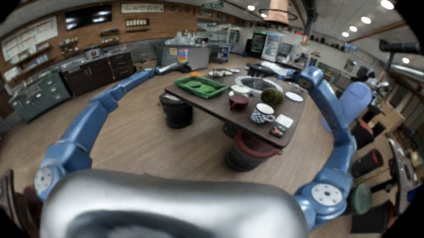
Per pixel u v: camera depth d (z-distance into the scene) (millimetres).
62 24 855
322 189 127
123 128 1356
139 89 2193
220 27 6374
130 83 606
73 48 1540
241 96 615
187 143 1249
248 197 90
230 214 68
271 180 906
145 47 3003
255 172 988
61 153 158
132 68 2602
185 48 2503
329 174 172
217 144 1256
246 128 523
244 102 569
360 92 884
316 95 320
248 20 4752
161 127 1415
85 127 275
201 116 1612
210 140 1296
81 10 885
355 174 697
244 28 5295
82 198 56
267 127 532
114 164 953
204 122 1522
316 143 1251
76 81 1747
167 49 2929
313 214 81
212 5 2020
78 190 63
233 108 593
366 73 1006
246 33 5471
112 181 93
